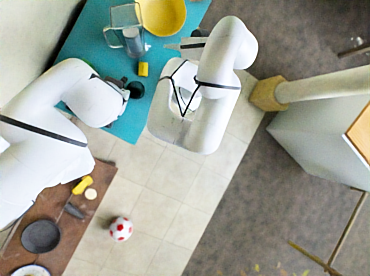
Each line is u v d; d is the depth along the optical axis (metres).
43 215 1.165
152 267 1.861
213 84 0.395
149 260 1.845
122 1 0.772
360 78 1.027
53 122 0.297
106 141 1.631
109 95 0.328
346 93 1.134
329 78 1.194
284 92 1.538
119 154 1.668
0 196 0.265
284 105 1.672
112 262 1.760
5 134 0.276
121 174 1.691
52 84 0.294
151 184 1.767
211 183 1.914
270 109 1.828
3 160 0.273
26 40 0.582
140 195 1.753
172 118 0.499
